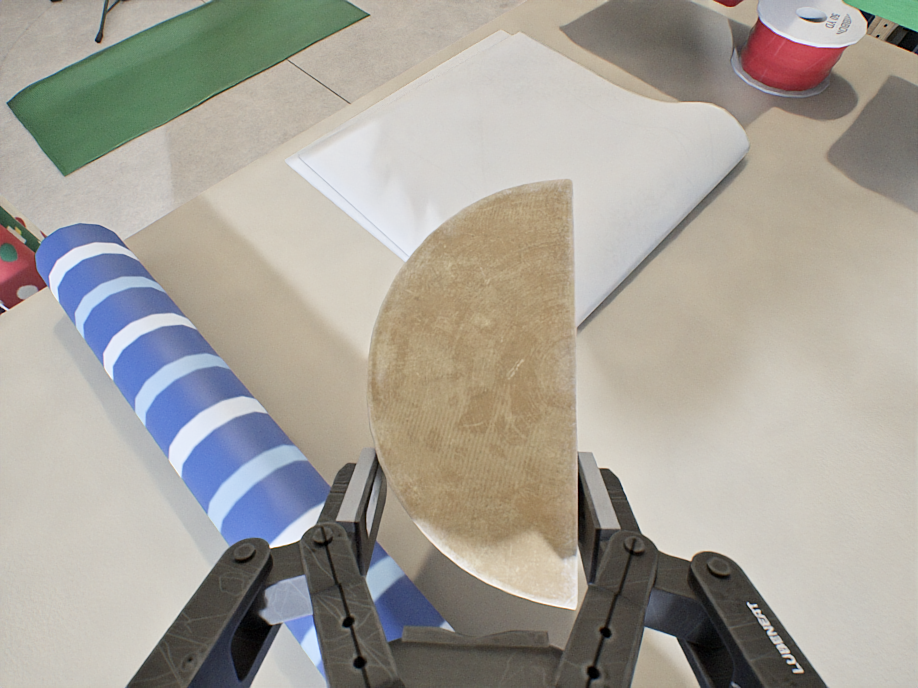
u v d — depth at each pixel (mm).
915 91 404
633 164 334
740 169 359
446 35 1689
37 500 247
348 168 361
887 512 240
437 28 1711
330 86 1553
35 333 295
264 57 1625
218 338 293
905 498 243
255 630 122
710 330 292
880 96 401
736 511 241
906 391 271
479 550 143
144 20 1762
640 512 241
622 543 122
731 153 345
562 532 142
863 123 384
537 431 148
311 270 317
